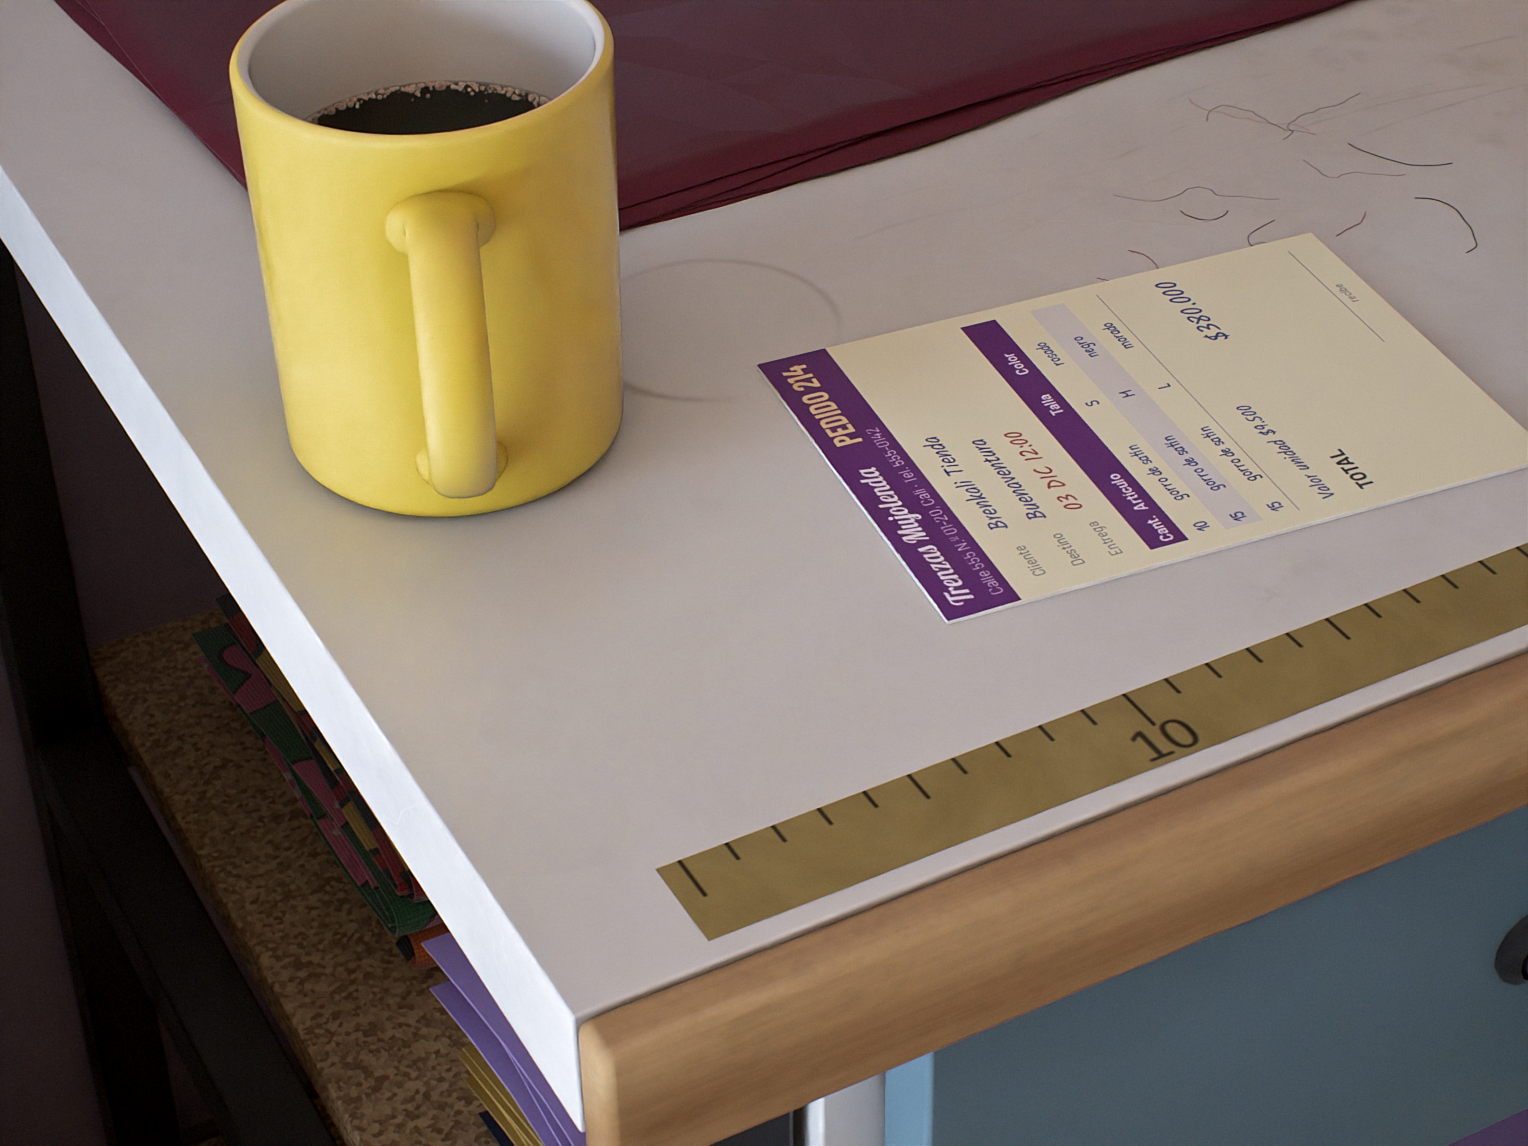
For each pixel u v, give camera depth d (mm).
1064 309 717
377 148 595
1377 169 771
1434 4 844
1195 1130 655
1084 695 604
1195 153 778
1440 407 682
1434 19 837
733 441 677
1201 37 822
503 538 649
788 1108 558
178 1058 1510
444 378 585
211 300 728
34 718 1255
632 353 707
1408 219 750
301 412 652
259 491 664
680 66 812
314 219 611
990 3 839
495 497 650
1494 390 689
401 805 599
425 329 583
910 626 622
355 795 1129
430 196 598
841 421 681
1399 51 822
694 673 611
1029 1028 607
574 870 565
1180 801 578
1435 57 819
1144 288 724
